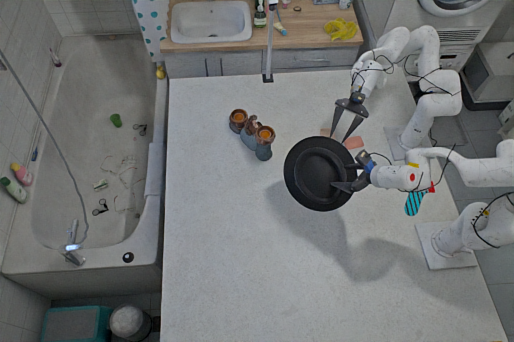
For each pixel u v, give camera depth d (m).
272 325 1.451
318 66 2.458
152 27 2.168
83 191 2.535
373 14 2.211
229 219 1.670
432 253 1.588
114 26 2.634
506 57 2.870
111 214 2.461
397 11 1.967
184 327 1.443
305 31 2.312
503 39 3.000
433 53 1.628
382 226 1.664
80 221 2.426
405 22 2.031
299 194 1.551
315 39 2.277
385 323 1.461
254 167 1.807
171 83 2.069
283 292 1.514
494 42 3.020
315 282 1.536
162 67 2.448
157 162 2.139
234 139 1.887
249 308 1.481
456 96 1.606
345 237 1.635
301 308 1.484
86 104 2.778
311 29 2.322
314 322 1.459
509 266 2.465
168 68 2.377
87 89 2.788
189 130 1.911
